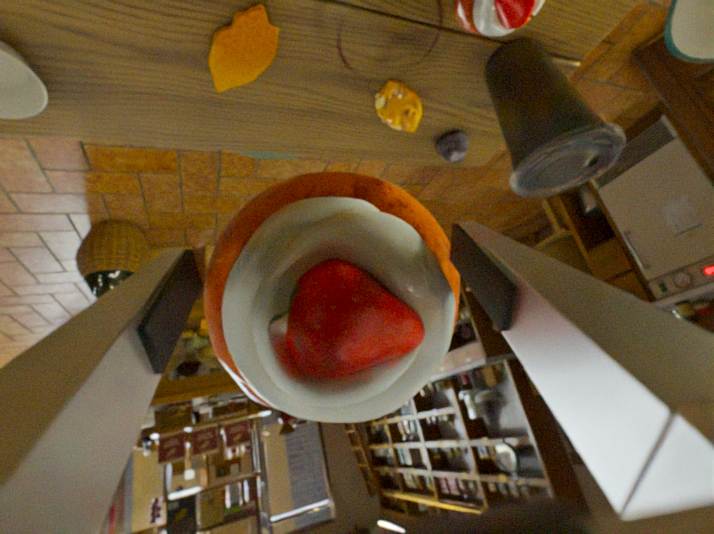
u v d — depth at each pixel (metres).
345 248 0.086
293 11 0.314
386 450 5.462
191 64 0.338
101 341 0.061
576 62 0.438
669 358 0.050
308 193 0.098
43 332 2.845
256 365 0.090
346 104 0.419
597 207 2.345
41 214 1.626
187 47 0.323
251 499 3.210
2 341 2.832
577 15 0.377
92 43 0.303
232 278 0.090
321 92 0.397
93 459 0.053
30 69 0.289
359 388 0.087
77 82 0.330
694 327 0.056
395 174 1.923
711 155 1.258
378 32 0.348
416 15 0.341
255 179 1.719
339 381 0.087
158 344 0.072
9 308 2.365
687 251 1.749
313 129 0.443
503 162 2.038
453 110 0.465
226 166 1.598
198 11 0.298
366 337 0.080
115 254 1.659
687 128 1.316
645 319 0.058
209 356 2.053
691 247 1.735
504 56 0.381
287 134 0.442
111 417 0.058
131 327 0.066
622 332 0.056
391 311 0.085
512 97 0.365
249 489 3.241
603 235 2.335
